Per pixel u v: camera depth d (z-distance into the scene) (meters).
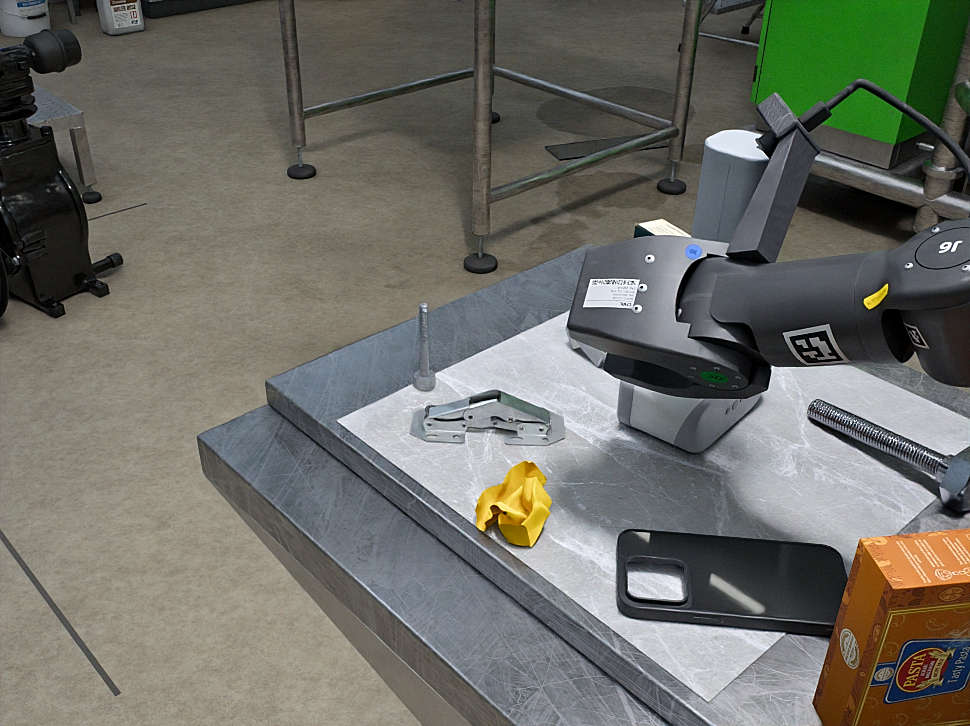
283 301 2.748
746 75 4.576
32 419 2.273
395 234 3.115
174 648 1.719
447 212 3.259
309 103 4.169
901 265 0.536
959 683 0.538
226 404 2.332
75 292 2.777
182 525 1.981
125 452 2.175
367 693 1.644
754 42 5.055
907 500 0.744
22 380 2.406
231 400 2.346
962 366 0.531
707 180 0.704
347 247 3.034
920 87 2.842
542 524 0.702
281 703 1.625
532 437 0.802
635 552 0.679
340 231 3.129
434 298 2.772
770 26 3.041
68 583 1.845
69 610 1.789
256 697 1.635
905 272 0.530
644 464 0.777
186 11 5.415
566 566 0.682
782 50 3.040
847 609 0.537
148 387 2.388
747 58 4.810
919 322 0.528
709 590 0.650
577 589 0.664
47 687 1.647
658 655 0.618
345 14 5.439
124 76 4.453
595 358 0.890
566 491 0.748
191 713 1.607
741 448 0.795
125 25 5.018
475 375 0.880
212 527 1.977
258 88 4.331
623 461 0.780
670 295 0.631
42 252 2.594
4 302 2.507
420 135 3.863
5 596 1.816
